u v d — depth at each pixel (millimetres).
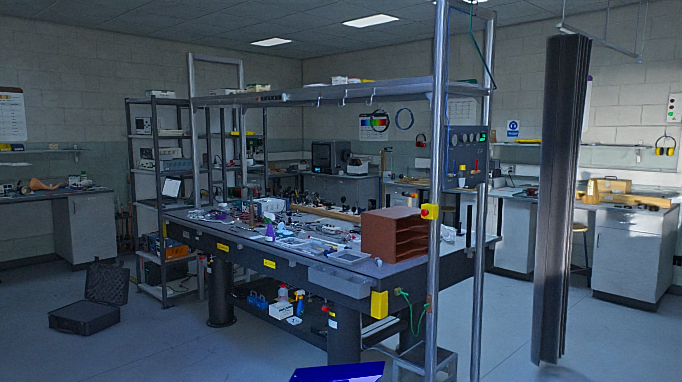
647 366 3139
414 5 4445
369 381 2036
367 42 6375
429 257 2359
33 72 5212
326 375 2140
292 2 4355
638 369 3099
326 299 2607
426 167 5832
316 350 3313
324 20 5078
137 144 4340
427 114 6234
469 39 5694
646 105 4478
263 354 3256
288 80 7766
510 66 5366
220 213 3568
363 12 4723
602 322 3823
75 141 5571
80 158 5628
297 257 2562
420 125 6333
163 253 4008
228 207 4076
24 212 5253
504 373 3021
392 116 6662
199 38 6158
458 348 3351
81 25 5461
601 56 4704
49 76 5322
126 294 3841
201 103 3863
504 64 5414
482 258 2715
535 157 5266
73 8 4682
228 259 3164
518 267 4794
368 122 6999
